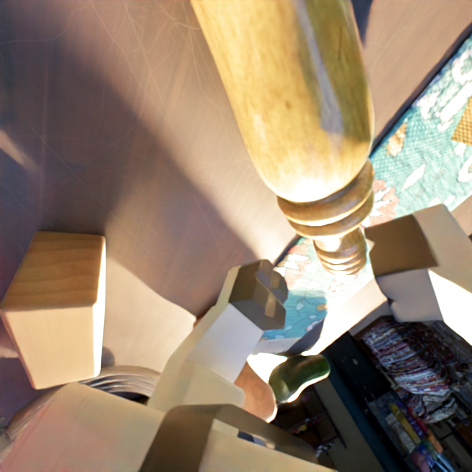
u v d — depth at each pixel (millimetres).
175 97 72
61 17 53
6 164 68
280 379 286
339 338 3255
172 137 79
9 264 89
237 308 64
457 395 7165
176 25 61
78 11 53
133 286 123
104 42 58
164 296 138
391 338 3723
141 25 59
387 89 97
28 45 54
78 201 82
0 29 51
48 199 78
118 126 71
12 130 63
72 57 58
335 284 217
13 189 73
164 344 180
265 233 132
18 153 67
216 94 75
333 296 235
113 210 90
